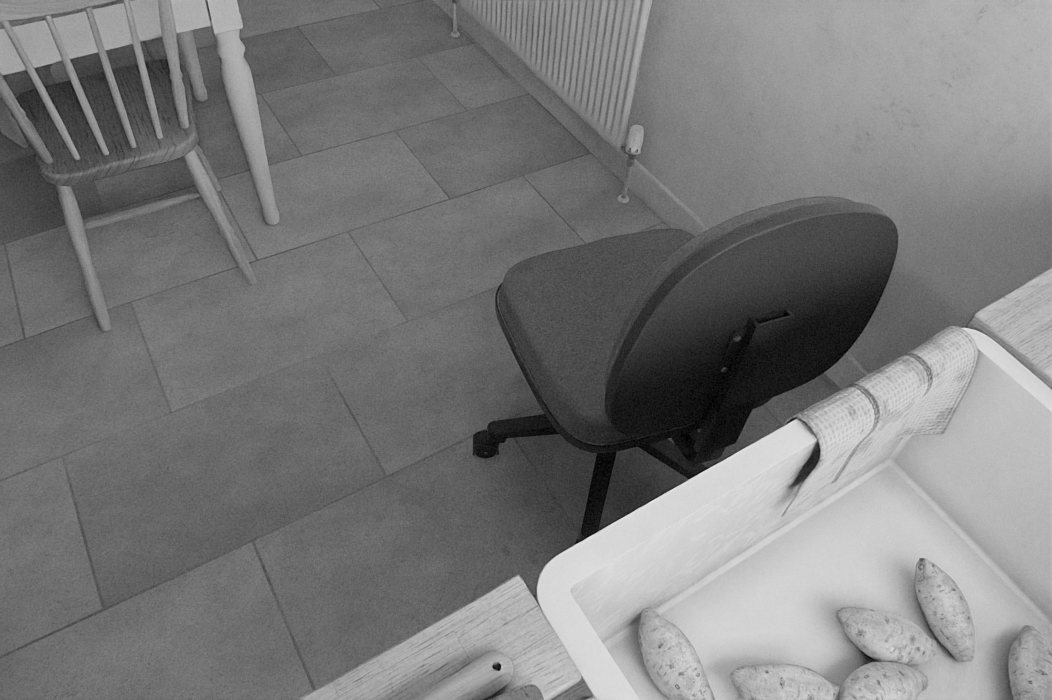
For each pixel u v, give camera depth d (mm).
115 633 1414
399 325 1975
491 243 2209
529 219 2293
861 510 946
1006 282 1462
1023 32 1258
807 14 1631
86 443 1676
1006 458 843
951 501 933
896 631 796
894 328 1743
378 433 1751
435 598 1510
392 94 2677
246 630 1441
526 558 1578
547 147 2542
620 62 2144
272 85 2658
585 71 2302
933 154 1498
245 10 2998
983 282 1506
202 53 2766
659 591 795
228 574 1510
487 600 592
